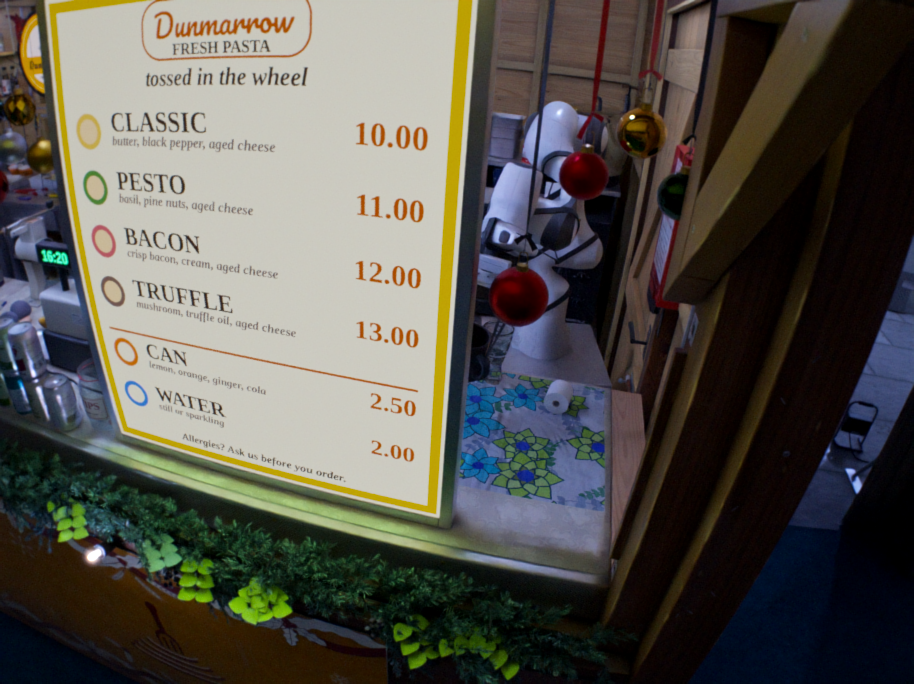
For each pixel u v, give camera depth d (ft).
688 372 2.159
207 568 2.925
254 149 2.380
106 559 3.621
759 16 1.352
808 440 1.847
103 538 3.269
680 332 4.146
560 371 5.489
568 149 4.083
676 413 2.239
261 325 2.809
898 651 5.546
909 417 6.560
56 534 3.689
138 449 3.483
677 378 2.271
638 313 6.106
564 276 8.296
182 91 2.314
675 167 3.636
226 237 2.616
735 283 1.823
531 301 2.386
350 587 2.869
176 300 2.861
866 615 6.067
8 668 4.660
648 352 4.566
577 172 2.116
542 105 2.115
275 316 2.765
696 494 2.253
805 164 1.144
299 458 3.189
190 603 3.572
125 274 2.862
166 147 2.459
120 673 4.882
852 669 5.396
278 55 2.164
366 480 3.151
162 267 2.783
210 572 2.925
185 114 2.363
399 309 2.598
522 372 5.426
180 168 2.496
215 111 2.330
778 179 1.232
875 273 1.534
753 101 1.224
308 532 3.175
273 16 2.089
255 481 3.362
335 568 2.987
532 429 4.050
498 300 2.417
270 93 2.247
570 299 8.440
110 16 2.196
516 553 3.061
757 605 6.350
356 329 2.697
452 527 3.201
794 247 1.720
